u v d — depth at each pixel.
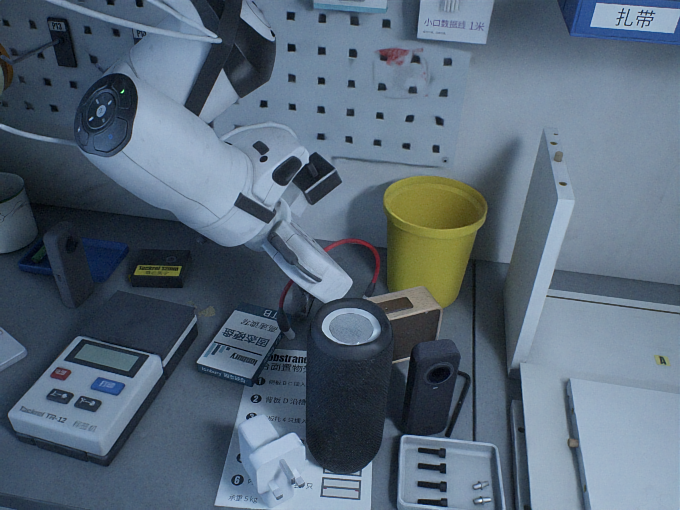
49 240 0.732
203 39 0.493
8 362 0.712
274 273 0.869
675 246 0.846
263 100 0.826
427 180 0.823
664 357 0.738
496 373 0.730
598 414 0.625
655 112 0.745
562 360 0.730
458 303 0.829
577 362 0.728
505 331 0.787
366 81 0.760
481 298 0.839
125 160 0.483
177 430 0.651
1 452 0.624
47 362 0.723
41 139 0.514
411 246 0.752
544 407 0.649
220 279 0.855
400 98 0.766
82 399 0.618
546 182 0.647
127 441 0.639
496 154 0.813
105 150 0.480
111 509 0.578
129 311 0.730
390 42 0.727
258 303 0.817
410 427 0.637
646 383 0.680
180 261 0.856
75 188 0.970
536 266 0.642
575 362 0.728
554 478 0.581
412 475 0.612
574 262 0.889
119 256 0.868
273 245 0.594
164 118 0.489
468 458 0.630
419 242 0.742
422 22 0.667
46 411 0.610
